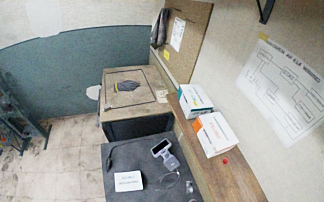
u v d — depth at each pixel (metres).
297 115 0.201
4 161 1.004
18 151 1.229
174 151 0.922
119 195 0.636
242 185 0.303
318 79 0.140
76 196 1.101
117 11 1.067
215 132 0.381
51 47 1.052
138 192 0.670
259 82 0.313
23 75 1.084
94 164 1.473
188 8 0.575
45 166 1.247
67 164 1.373
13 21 0.636
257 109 0.332
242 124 0.399
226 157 0.382
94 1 0.912
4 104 1.167
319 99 0.141
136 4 1.069
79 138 1.711
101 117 0.761
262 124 0.315
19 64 0.969
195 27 0.561
